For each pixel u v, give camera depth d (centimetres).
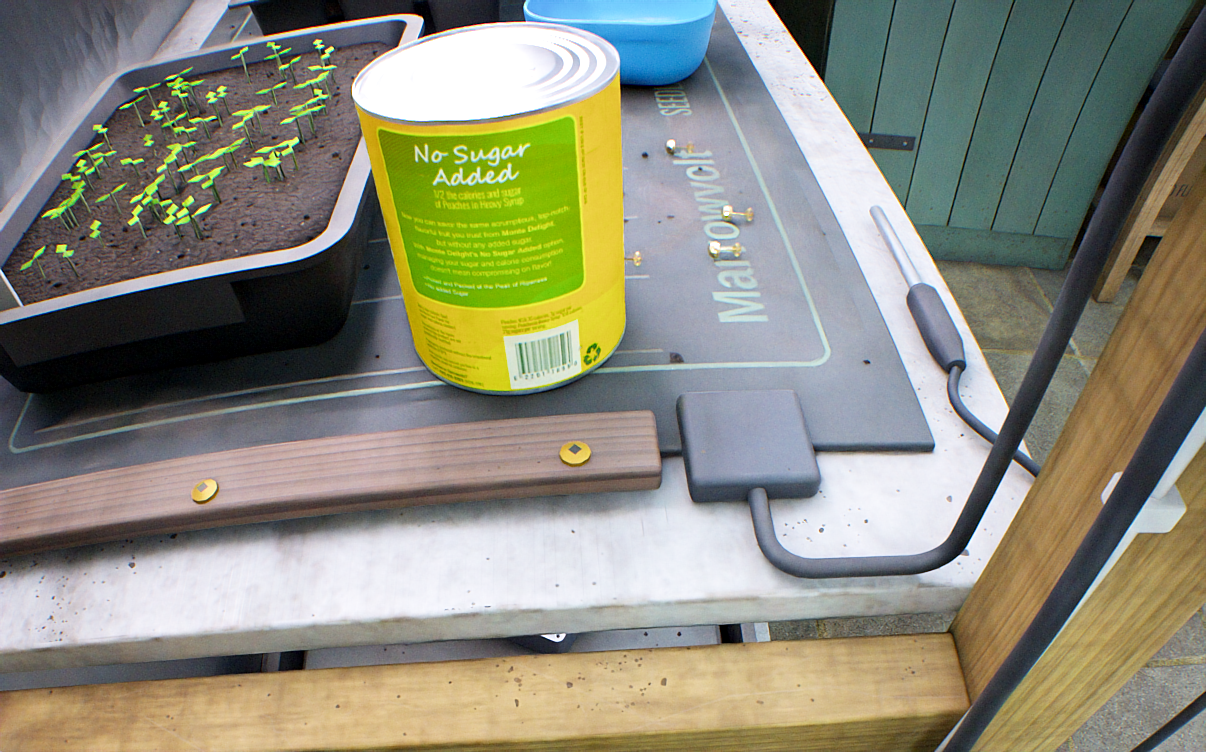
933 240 155.5
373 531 25.6
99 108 33.8
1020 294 154.4
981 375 27.3
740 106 36.7
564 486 24.7
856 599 23.9
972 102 123.8
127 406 29.1
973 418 25.5
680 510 25.2
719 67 39.3
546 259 22.6
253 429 27.7
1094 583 15.2
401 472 24.8
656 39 33.9
